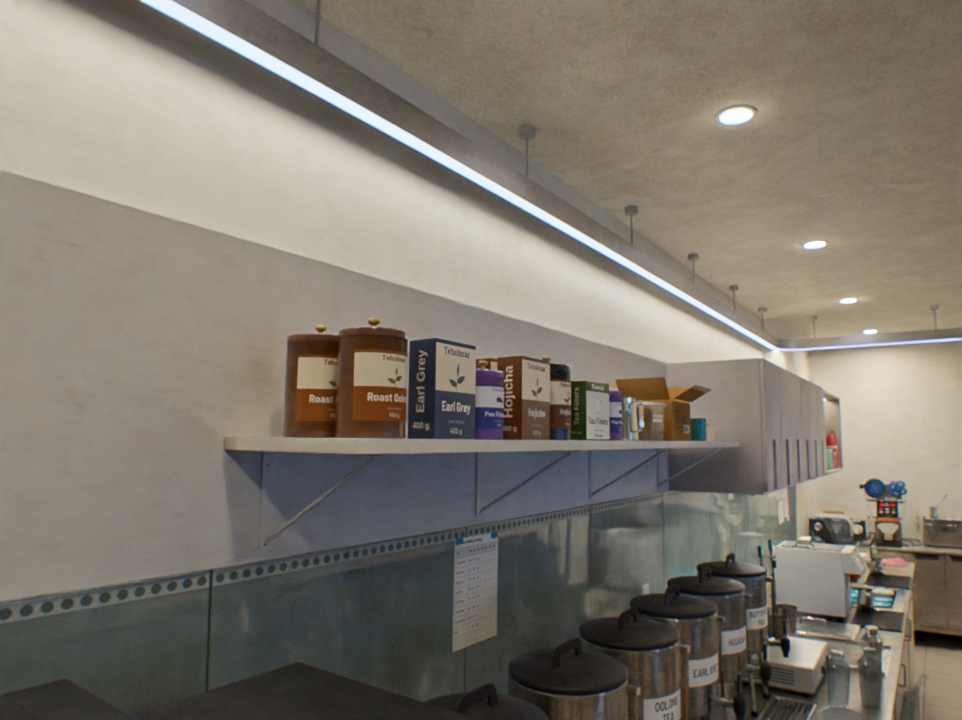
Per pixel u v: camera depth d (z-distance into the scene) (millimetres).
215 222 1395
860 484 6293
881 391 6762
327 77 1493
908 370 6636
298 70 1423
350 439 1018
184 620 1114
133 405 1079
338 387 1131
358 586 1455
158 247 1132
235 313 1253
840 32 1701
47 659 932
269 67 1410
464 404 1276
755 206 3023
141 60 1273
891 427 6673
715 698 1747
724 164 2566
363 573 1470
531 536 2073
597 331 2951
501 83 2001
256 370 1285
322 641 1360
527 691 1246
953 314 5480
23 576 925
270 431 1303
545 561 2135
